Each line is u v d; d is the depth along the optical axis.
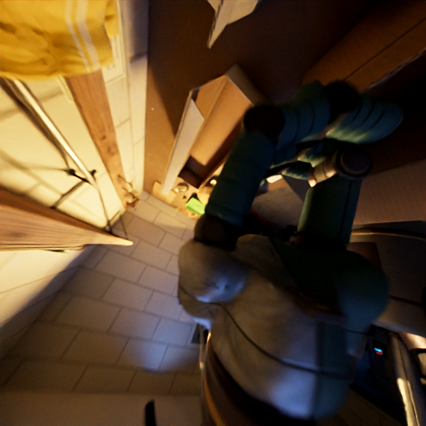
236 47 0.347
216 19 0.122
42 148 0.320
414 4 0.161
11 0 0.124
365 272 0.072
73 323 1.014
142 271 1.324
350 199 0.103
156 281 1.366
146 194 1.523
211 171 0.767
